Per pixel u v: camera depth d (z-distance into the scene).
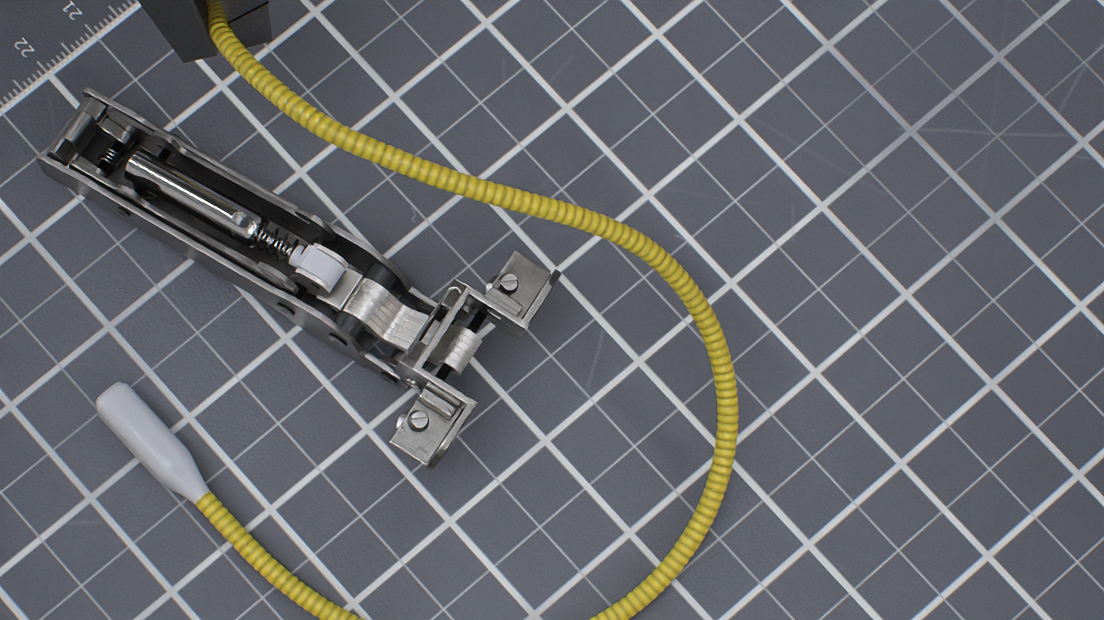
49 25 0.597
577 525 0.572
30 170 0.588
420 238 0.587
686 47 0.599
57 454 0.573
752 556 0.571
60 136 0.574
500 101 0.595
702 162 0.592
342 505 0.571
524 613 0.567
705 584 0.569
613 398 0.579
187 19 0.529
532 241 0.587
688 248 0.587
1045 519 0.574
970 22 0.602
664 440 0.577
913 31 0.601
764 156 0.593
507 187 0.525
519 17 0.600
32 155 0.589
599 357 0.581
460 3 0.600
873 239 0.589
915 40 0.601
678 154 0.593
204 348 0.579
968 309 0.586
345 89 0.595
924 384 0.581
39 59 0.595
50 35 0.596
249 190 0.568
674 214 0.589
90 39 0.596
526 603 0.567
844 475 0.576
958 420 0.579
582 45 0.599
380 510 0.571
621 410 0.578
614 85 0.596
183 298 0.582
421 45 0.598
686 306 0.584
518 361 0.580
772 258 0.587
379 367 0.571
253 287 0.570
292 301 0.562
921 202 0.591
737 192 0.591
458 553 0.569
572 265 0.586
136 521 0.570
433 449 0.554
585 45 0.599
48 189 0.587
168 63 0.595
